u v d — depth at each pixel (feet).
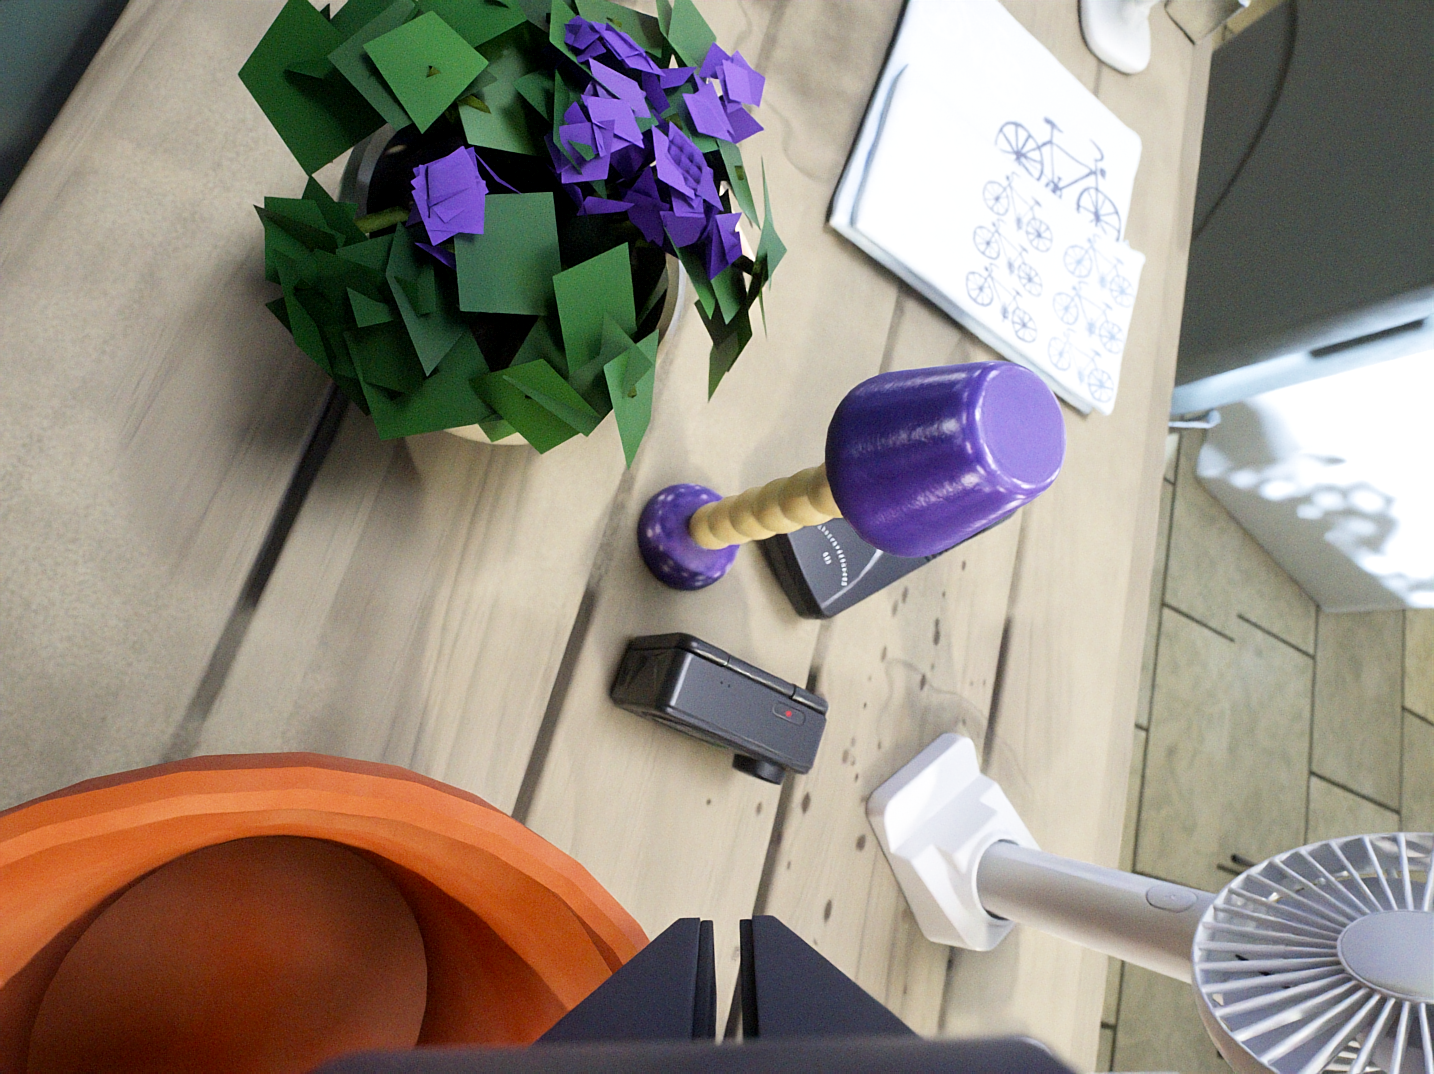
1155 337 1.550
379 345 0.554
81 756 0.717
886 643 1.149
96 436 0.753
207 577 0.779
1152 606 6.004
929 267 1.202
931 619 1.193
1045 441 0.542
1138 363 1.514
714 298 0.642
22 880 0.404
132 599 0.749
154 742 0.742
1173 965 0.820
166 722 0.748
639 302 0.701
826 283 1.188
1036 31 1.508
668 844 0.958
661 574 0.981
